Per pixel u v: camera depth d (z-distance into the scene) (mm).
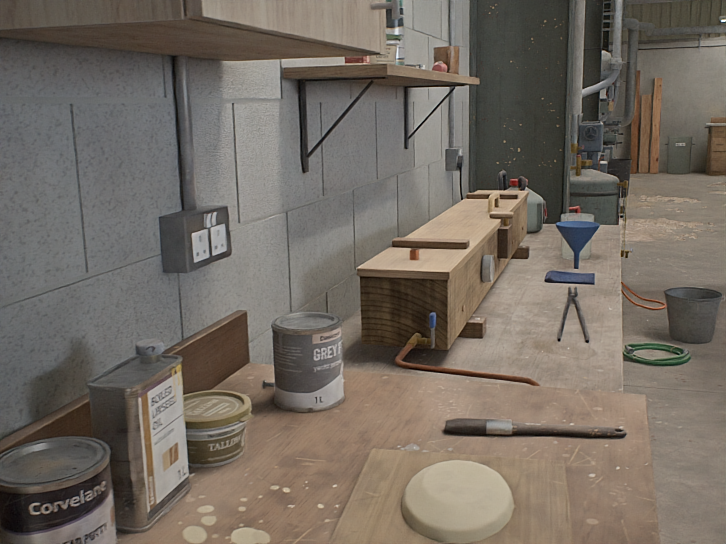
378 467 1005
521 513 885
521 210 2866
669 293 4625
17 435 913
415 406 1243
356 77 1665
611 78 8393
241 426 1066
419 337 1634
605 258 2790
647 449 1073
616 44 8311
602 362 1682
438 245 1863
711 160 14059
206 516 921
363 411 1227
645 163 14803
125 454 873
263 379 1382
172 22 754
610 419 1176
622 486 972
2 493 730
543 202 3411
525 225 3018
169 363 943
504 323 1996
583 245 2590
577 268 2623
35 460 785
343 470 1030
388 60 1741
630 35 13006
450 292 1650
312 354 1213
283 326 1226
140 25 775
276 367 1245
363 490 946
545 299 2230
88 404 1020
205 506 944
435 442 1109
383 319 1682
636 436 1115
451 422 1143
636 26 12701
